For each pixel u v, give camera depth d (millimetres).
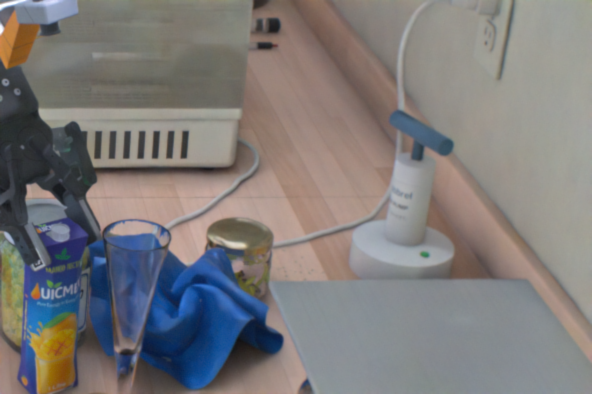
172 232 1540
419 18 1728
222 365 1258
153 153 1653
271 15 2220
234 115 1639
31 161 1186
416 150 1417
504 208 1470
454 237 1547
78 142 1220
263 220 1572
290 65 2020
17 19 1110
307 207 1605
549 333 999
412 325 1004
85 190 1205
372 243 1458
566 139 1324
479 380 942
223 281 1307
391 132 1784
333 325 1001
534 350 978
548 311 1027
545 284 1335
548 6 1362
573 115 1309
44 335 1214
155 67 1636
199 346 1291
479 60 1519
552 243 1355
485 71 1520
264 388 1269
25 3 1102
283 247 1515
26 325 1217
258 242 1370
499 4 1459
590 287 1276
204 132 1646
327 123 1829
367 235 1475
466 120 1575
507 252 1420
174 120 1641
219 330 1261
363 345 978
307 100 1900
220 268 1337
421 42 1721
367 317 1013
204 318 1292
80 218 1202
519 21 1430
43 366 1230
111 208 1589
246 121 1828
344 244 1525
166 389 1263
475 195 1508
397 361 961
